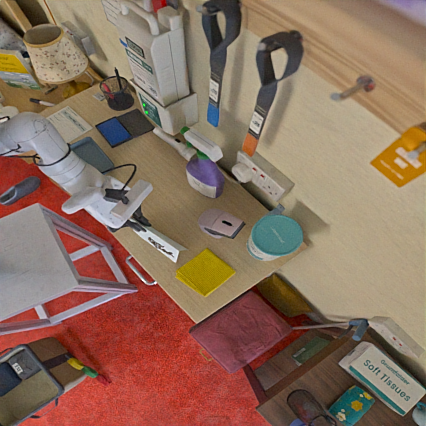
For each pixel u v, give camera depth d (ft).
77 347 4.832
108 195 1.924
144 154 2.955
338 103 1.301
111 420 4.444
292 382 2.906
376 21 0.427
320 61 1.125
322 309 4.175
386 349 3.248
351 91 1.010
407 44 0.410
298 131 1.691
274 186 2.230
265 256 2.345
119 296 5.144
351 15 0.430
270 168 2.221
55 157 1.694
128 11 1.673
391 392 2.657
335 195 1.883
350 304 3.119
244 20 1.249
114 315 5.032
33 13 4.304
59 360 4.164
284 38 1.075
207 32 1.337
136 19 1.667
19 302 2.654
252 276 2.569
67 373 4.175
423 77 0.413
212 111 1.920
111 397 4.569
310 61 1.163
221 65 1.512
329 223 2.214
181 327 4.985
